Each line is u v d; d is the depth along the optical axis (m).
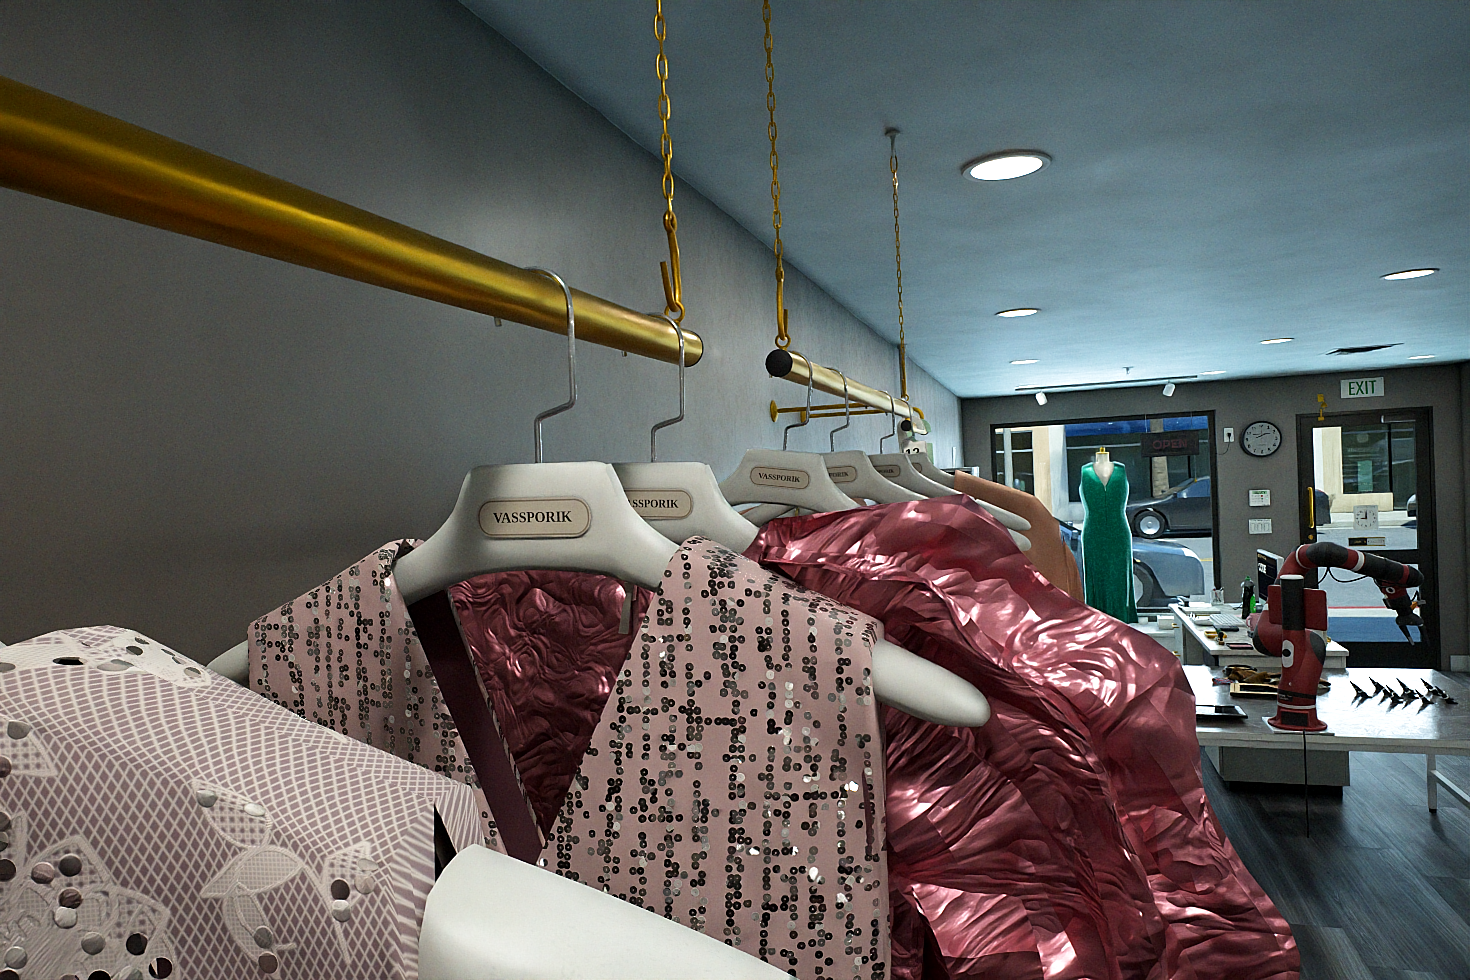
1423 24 1.337
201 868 0.141
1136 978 0.386
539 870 0.165
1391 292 3.719
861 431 3.627
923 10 1.220
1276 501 7.837
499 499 0.458
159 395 0.724
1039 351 5.123
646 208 1.667
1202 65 1.439
